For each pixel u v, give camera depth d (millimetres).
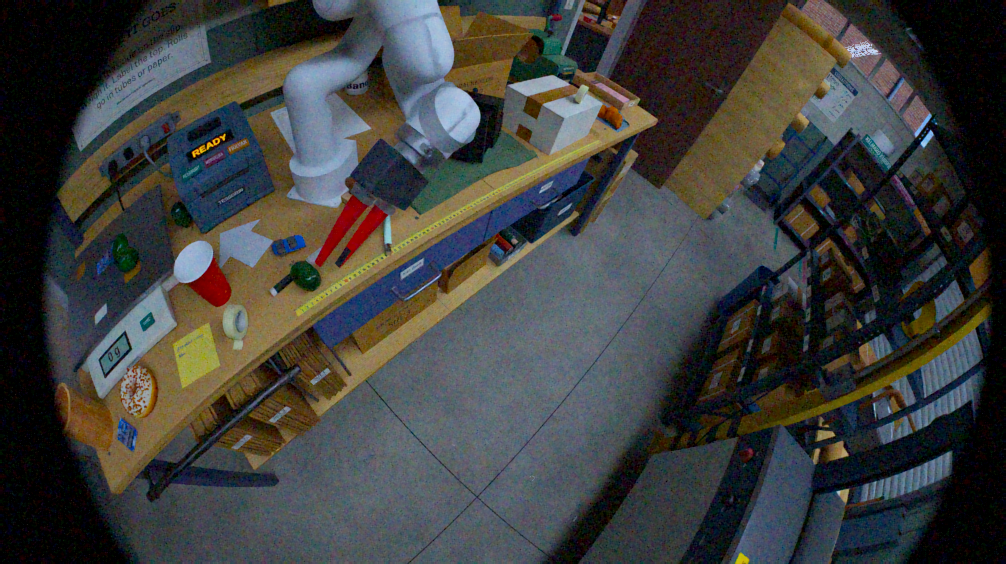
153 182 487
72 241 280
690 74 1857
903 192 1706
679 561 629
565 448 1337
